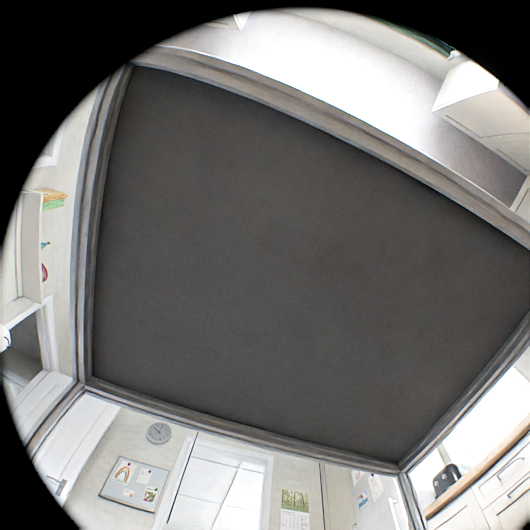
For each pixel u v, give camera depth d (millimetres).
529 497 931
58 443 1761
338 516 2330
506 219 627
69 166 1685
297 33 1502
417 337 830
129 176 601
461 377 913
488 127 1381
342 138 565
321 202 645
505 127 1261
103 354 842
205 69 470
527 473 996
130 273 716
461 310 789
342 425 1009
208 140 575
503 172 1922
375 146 547
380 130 532
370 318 796
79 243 635
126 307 764
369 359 866
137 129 554
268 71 1622
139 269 712
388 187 630
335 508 2432
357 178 620
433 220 667
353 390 927
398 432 1038
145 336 811
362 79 1651
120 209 636
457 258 714
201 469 3590
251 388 914
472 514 1162
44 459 1595
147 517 1956
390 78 1644
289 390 921
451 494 1294
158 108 536
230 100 538
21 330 2512
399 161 561
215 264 711
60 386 2174
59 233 1858
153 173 602
